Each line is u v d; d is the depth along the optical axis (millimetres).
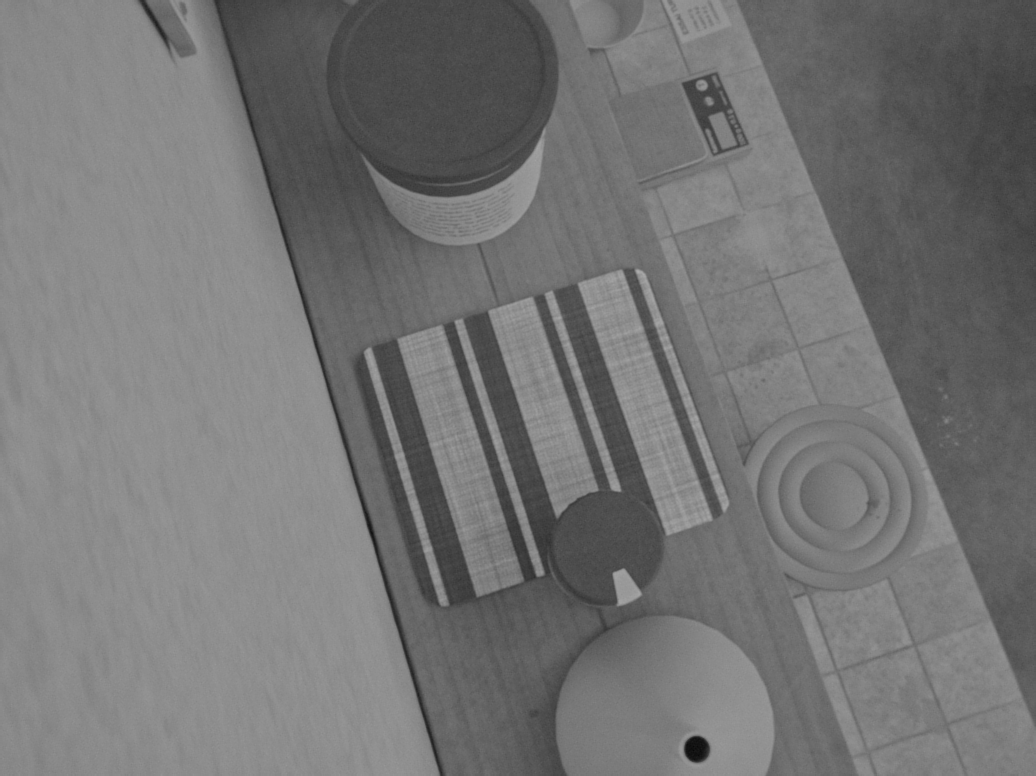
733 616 603
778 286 1401
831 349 1383
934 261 2336
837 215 2360
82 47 307
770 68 2439
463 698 593
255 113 671
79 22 313
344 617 444
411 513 614
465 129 536
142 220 313
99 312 245
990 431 2253
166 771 198
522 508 614
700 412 629
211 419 320
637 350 635
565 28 684
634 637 578
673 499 615
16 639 156
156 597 222
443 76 543
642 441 623
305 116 671
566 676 594
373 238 653
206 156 465
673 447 622
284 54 680
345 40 545
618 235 653
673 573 608
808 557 1215
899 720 1281
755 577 608
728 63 1472
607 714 550
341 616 437
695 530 614
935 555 1325
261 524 343
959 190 2373
